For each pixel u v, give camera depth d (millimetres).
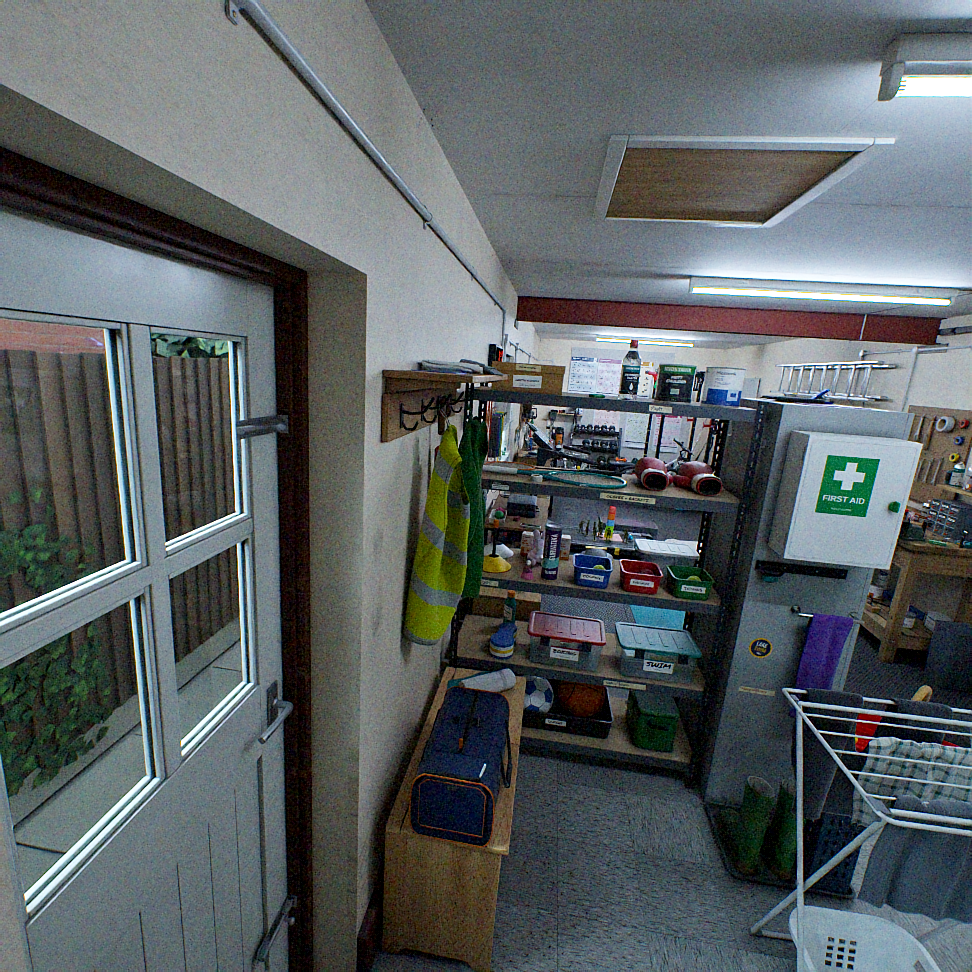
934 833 1211
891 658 3674
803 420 1933
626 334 7819
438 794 1485
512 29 1009
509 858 2014
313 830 1457
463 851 1533
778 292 3195
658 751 2464
